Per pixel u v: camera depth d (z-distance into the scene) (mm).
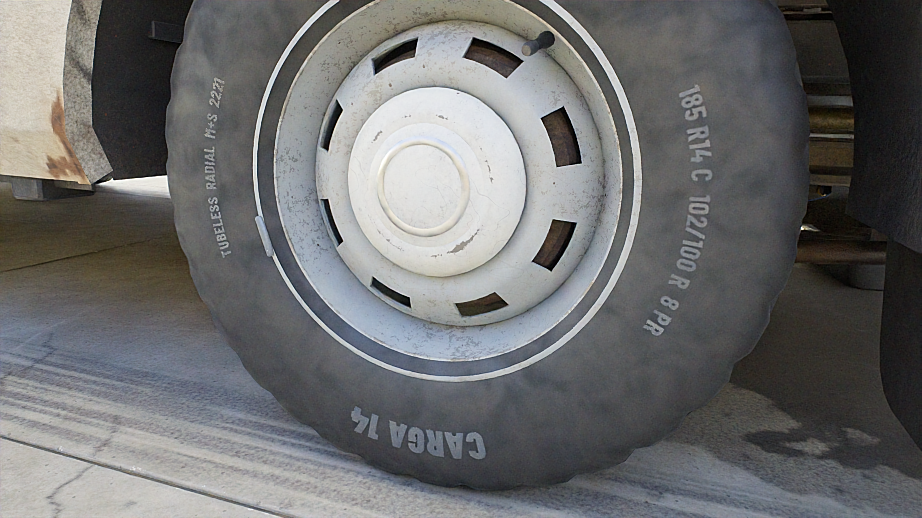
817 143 887
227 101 629
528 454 595
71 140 674
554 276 605
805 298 1473
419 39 594
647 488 681
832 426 841
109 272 1460
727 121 481
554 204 568
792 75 483
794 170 482
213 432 762
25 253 1609
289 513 618
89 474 666
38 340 1031
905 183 525
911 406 545
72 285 1346
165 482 666
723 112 480
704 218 499
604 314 550
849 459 758
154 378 906
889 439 811
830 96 884
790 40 477
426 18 613
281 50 605
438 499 647
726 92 477
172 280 1415
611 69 510
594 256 595
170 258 1616
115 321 1135
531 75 564
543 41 541
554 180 563
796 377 1002
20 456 695
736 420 847
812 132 890
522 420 589
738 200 490
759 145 478
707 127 485
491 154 554
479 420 605
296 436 760
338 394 654
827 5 667
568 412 572
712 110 482
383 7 593
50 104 666
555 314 609
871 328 1267
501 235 574
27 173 734
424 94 570
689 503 657
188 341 1053
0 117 695
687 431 811
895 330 588
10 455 696
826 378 1003
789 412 877
